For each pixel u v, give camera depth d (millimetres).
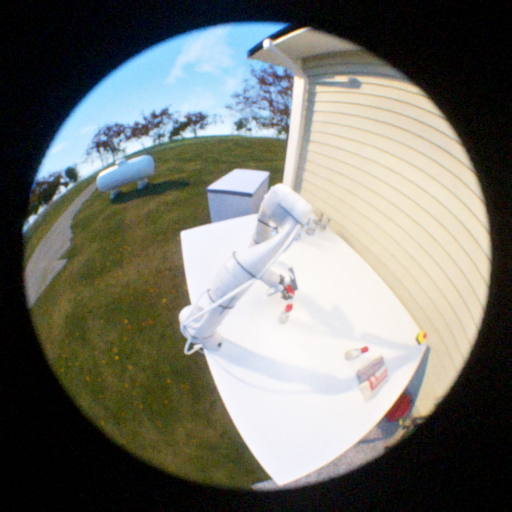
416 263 705
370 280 917
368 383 421
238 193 1704
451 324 379
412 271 742
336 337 653
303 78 737
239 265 335
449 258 434
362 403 378
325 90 728
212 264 965
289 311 617
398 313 712
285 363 575
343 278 927
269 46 401
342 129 864
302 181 1588
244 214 1899
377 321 694
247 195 1695
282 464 199
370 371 468
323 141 1094
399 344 561
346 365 542
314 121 1057
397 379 411
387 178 739
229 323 704
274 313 755
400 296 865
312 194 1532
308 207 314
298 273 946
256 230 415
